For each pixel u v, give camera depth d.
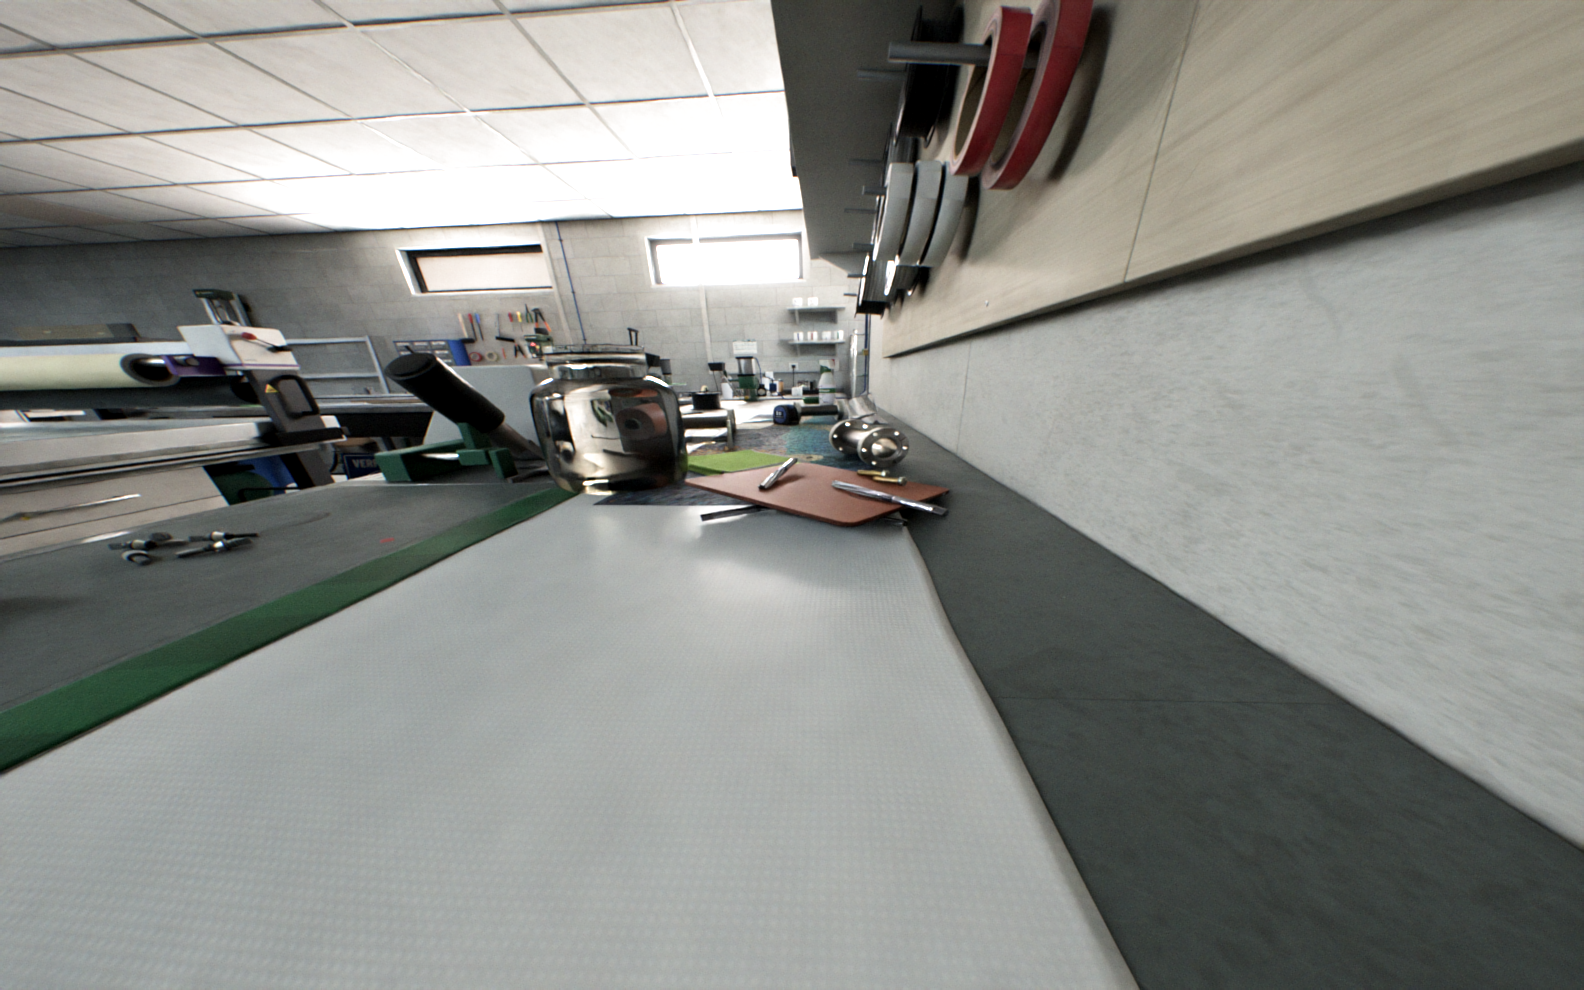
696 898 0.113
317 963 0.102
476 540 0.371
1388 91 0.145
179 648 0.226
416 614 0.255
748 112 2.321
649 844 0.126
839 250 1.924
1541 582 0.130
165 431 1.327
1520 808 0.135
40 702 0.189
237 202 3.280
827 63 0.767
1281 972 0.097
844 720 0.169
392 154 2.655
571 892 0.115
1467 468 0.145
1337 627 0.183
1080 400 0.368
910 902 0.111
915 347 0.936
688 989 0.096
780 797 0.139
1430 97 0.135
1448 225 0.149
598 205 3.505
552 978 0.098
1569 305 0.125
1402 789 0.137
